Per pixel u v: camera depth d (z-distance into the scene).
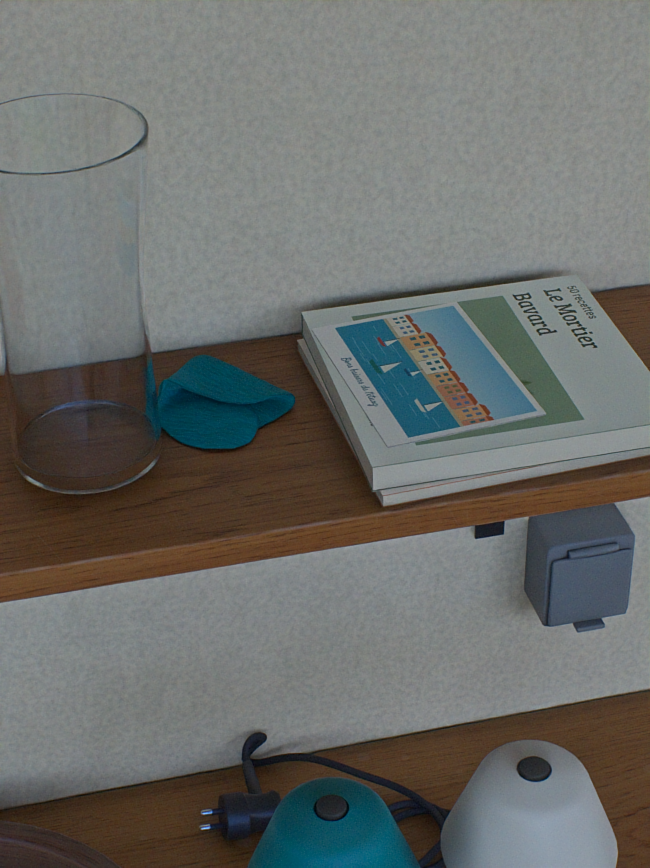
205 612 1.334
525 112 1.159
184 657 1.354
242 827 1.341
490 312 1.172
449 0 1.102
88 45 1.062
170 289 1.170
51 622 1.303
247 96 1.106
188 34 1.073
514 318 1.165
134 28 1.063
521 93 1.151
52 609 1.297
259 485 1.058
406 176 1.165
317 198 1.158
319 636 1.375
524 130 1.167
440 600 1.385
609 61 1.153
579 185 1.201
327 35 1.096
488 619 1.409
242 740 1.418
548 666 1.455
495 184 1.185
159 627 1.331
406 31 1.107
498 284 1.231
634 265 1.249
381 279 1.205
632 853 1.342
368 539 1.041
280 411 1.122
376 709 1.435
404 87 1.128
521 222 1.207
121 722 1.376
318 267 1.188
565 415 1.066
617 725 1.459
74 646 1.321
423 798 1.369
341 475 1.065
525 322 1.160
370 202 1.169
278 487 1.056
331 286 1.199
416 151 1.156
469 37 1.120
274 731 1.421
